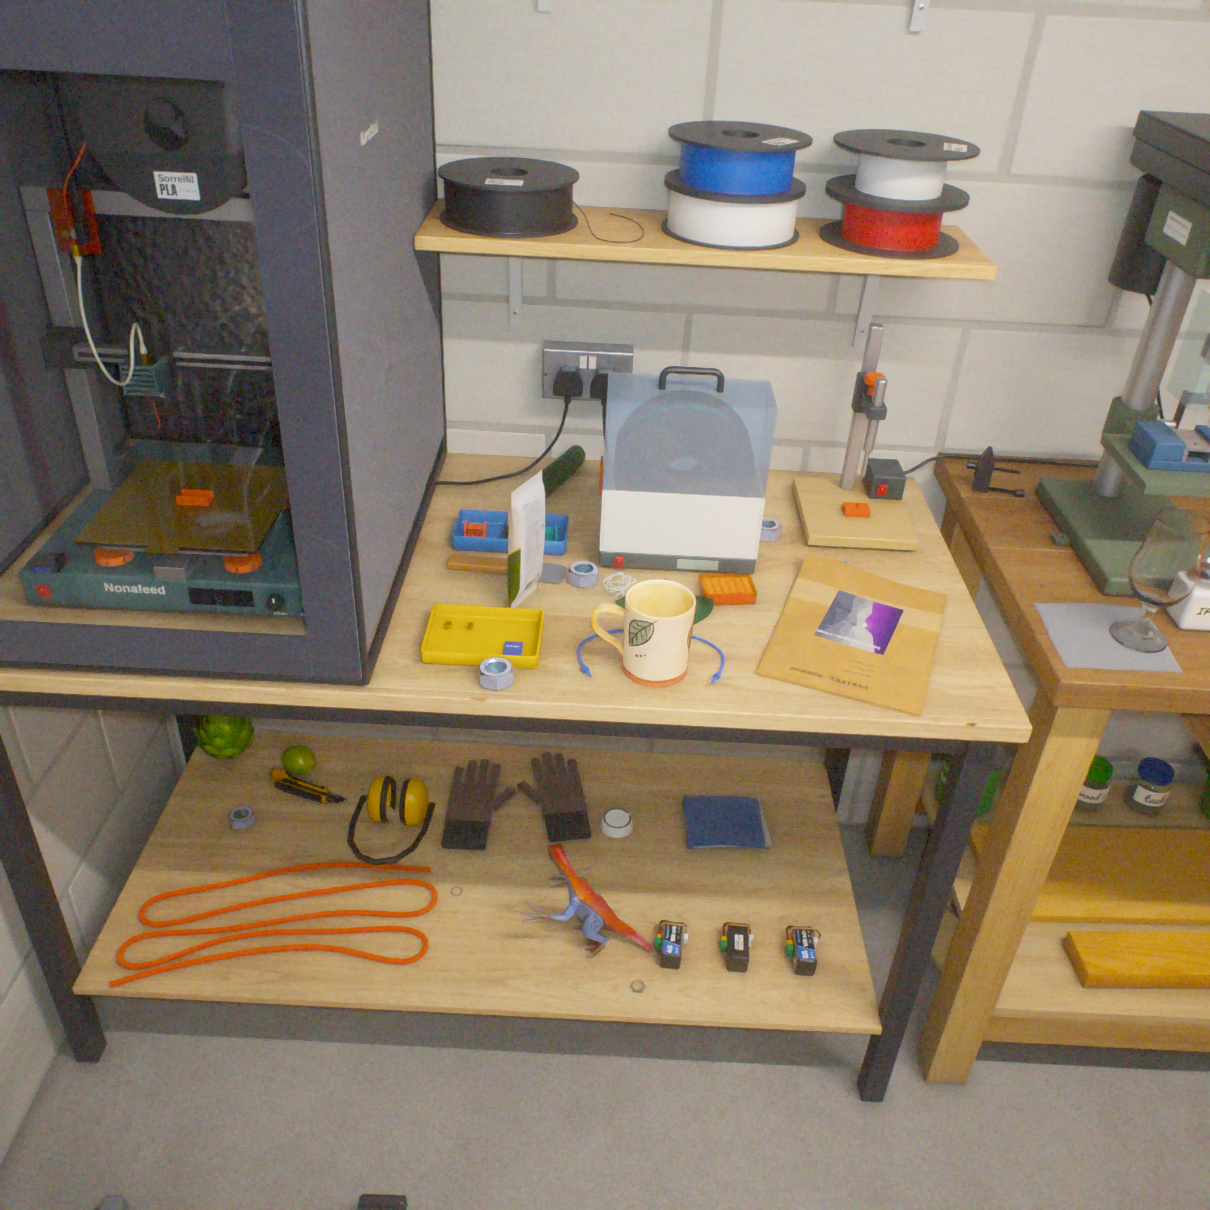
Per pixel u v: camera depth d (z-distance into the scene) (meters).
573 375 1.736
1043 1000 1.763
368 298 1.229
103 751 1.945
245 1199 1.635
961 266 1.471
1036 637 1.402
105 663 1.307
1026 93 1.553
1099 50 1.519
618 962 1.787
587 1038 1.891
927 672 1.401
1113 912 1.902
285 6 0.914
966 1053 1.799
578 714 1.329
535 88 1.564
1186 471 1.454
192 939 1.787
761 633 1.466
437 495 1.752
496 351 1.785
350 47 1.092
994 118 1.572
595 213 1.612
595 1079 1.826
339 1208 1.631
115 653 1.298
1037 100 1.556
